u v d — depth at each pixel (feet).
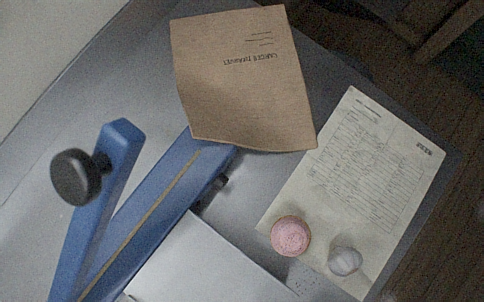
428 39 4.531
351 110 1.835
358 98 1.850
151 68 1.881
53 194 1.731
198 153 1.570
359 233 1.699
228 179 1.627
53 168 0.691
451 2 3.987
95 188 0.688
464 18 3.814
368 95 1.857
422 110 4.938
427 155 1.785
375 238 1.693
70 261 0.992
